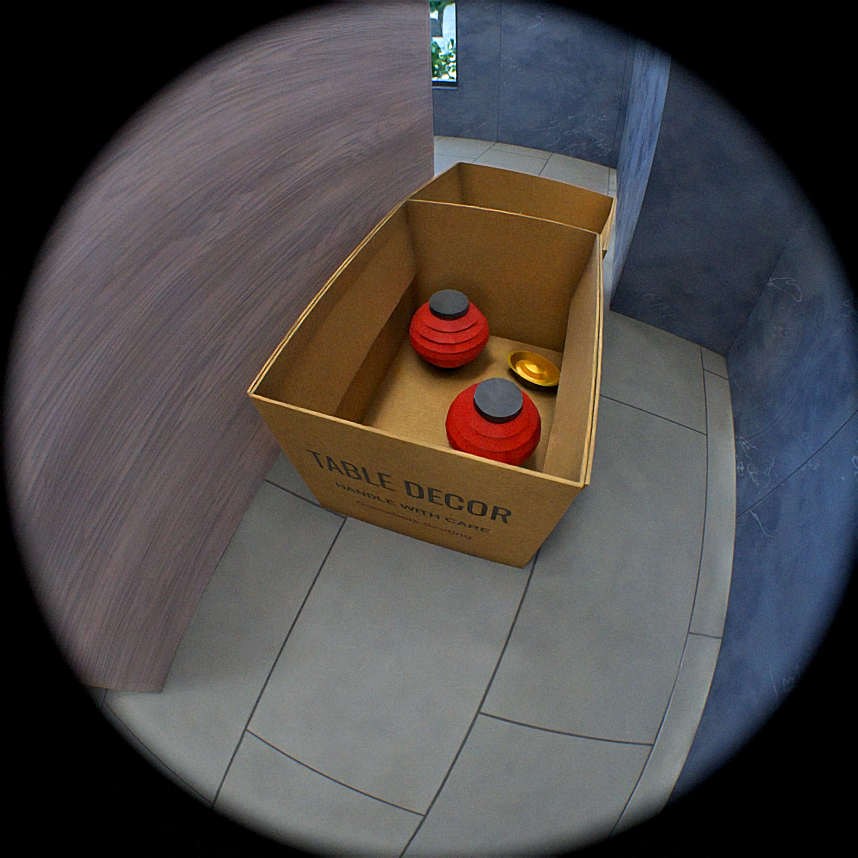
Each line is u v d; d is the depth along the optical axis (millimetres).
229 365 496
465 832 335
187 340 404
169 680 447
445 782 391
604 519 610
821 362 388
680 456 668
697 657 462
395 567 580
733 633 444
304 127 423
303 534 608
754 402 622
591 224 825
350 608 544
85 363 265
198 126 268
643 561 566
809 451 396
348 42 378
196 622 514
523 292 710
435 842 324
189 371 424
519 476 339
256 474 635
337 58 385
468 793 379
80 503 288
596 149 1494
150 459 393
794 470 430
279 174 432
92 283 243
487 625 528
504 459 565
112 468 332
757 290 628
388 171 689
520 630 522
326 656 502
